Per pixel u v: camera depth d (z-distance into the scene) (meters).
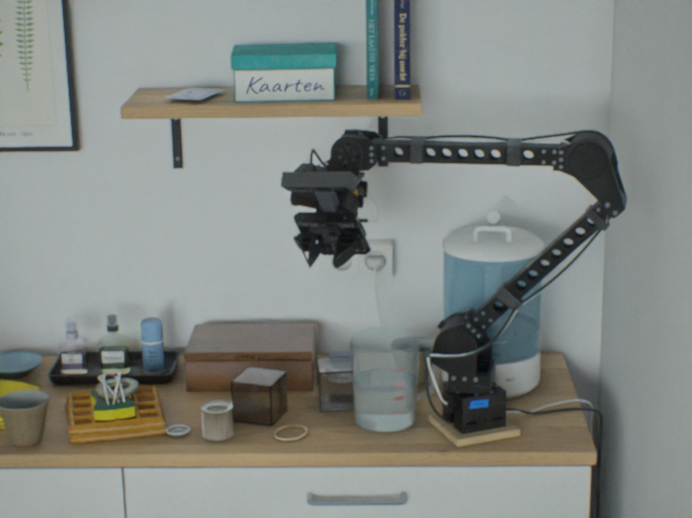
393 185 2.783
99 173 2.789
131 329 2.884
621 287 2.611
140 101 2.597
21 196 2.807
